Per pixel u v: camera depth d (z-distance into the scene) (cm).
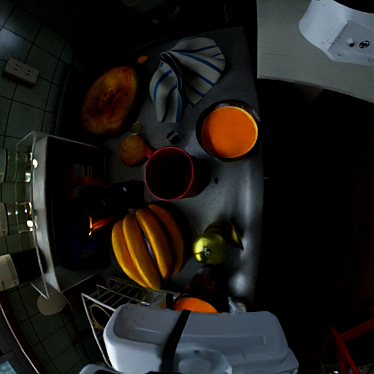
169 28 31.3
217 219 29.9
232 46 26.9
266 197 98.5
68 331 34.8
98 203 39.2
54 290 23.8
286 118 57.1
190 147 31.1
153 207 31.2
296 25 19.9
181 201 32.1
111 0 39.5
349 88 18.3
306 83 21.8
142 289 33.4
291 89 38.0
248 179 27.8
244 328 13.3
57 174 31.7
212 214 30.2
